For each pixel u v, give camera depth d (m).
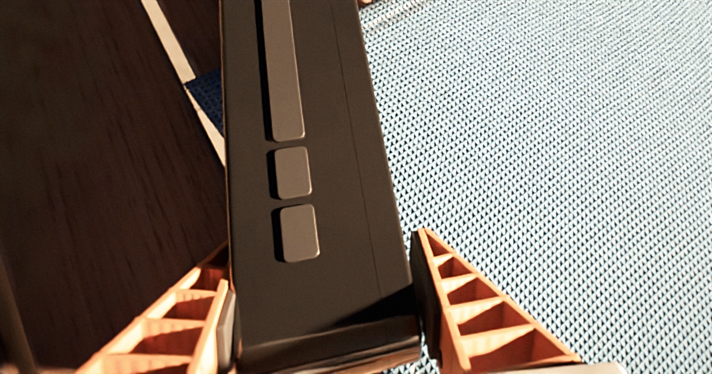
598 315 0.186
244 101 0.128
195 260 0.175
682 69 0.252
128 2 0.223
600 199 0.209
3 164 0.181
